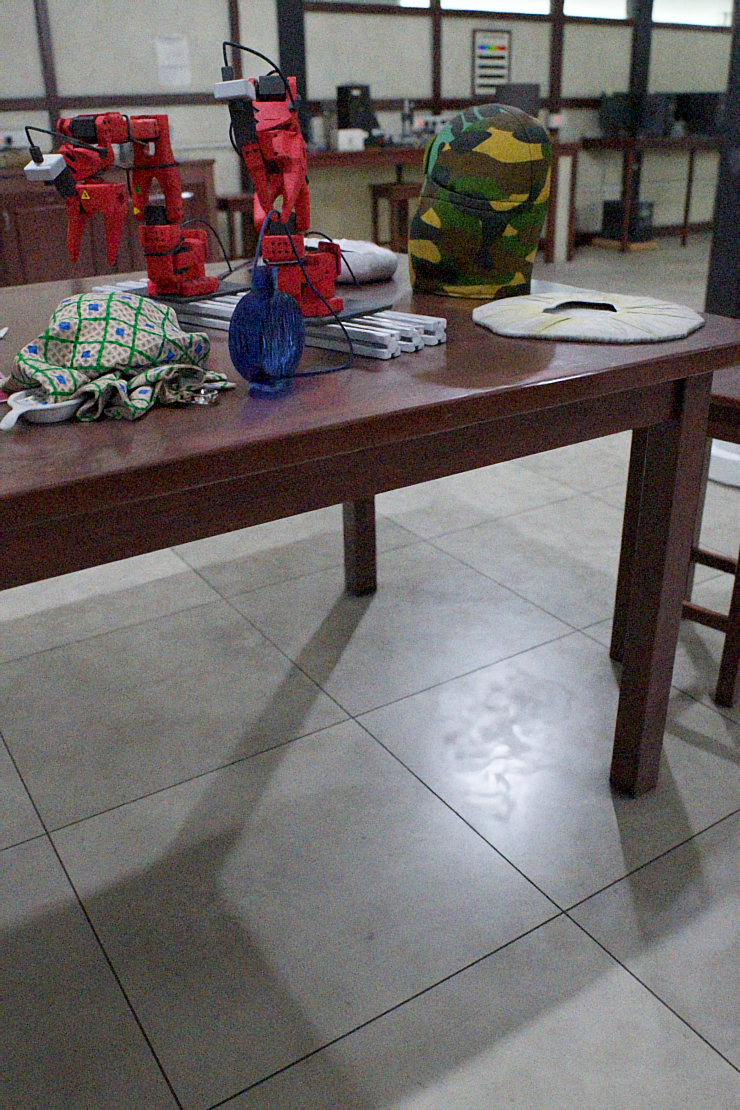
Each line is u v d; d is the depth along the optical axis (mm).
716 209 4745
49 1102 1120
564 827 1550
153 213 1318
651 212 7614
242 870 1476
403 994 1259
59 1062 1170
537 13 6966
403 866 1478
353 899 1417
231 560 2500
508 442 1169
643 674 1509
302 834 1548
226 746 1769
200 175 5372
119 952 1331
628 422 1276
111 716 1863
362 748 1755
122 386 938
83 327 1001
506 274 1492
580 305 1445
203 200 5420
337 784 1663
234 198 5714
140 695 1929
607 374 1104
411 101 6188
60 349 995
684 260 7180
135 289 1448
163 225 1322
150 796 1641
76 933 1363
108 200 1152
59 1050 1186
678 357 1161
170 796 1641
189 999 1257
